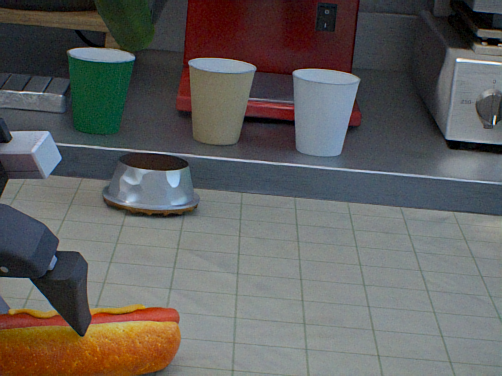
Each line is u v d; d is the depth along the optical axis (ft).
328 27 6.841
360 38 7.732
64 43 7.670
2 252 3.246
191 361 3.784
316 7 6.836
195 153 5.697
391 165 5.807
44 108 6.119
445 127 6.110
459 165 5.913
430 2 7.156
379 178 5.703
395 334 4.113
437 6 7.039
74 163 5.673
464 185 5.714
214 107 5.793
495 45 6.182
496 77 6.034
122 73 5.779
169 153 5.670
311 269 4.597
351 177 5.700
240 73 5.754
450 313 4.324
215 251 4.680
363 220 5.177
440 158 5.998
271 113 6.266
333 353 3.930
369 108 6.815
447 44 6.327
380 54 7.756
